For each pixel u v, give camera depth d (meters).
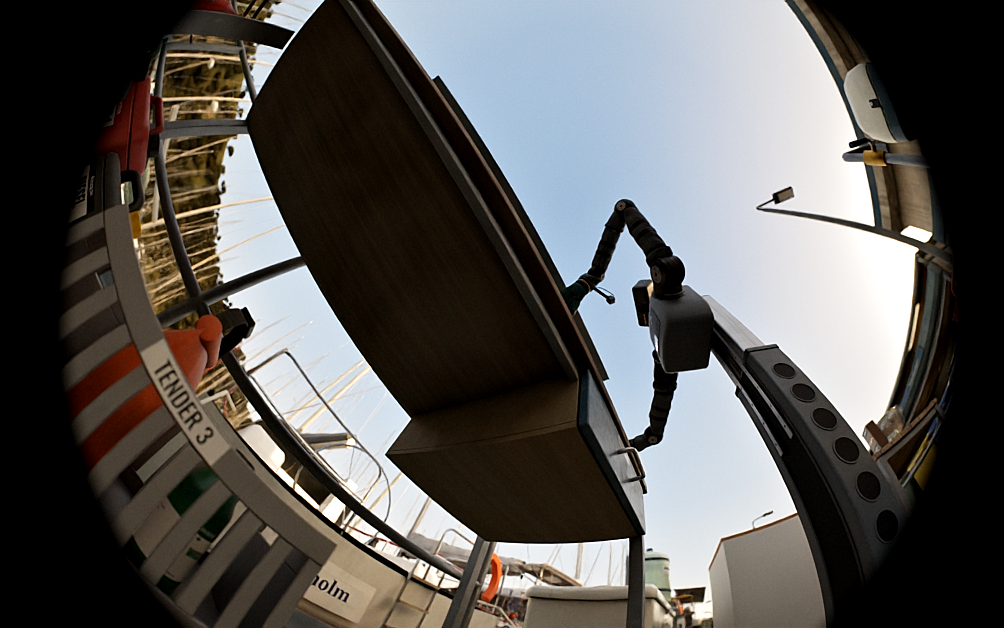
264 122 0.466
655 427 0.853
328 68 0.375
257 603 0.096
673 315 0.642
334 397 7.163
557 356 0.510
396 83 0.348
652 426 0.862
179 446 0.617
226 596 0.091
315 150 0.480
